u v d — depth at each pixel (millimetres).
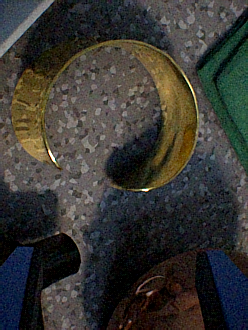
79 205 313
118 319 293
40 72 284
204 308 158
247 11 341
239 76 329
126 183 310
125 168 322
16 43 287
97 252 322
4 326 137
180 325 277
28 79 287
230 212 356
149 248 335
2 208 296
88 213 316
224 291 153
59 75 272
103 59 307
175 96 310
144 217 331
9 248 274
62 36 296
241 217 360
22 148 296
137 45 288
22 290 151
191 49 329
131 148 321
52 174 304
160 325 280
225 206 353
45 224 307
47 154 279
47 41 294
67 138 305
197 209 345
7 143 292
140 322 285
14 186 297
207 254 170
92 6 301
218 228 353
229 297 151
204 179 344
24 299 151
